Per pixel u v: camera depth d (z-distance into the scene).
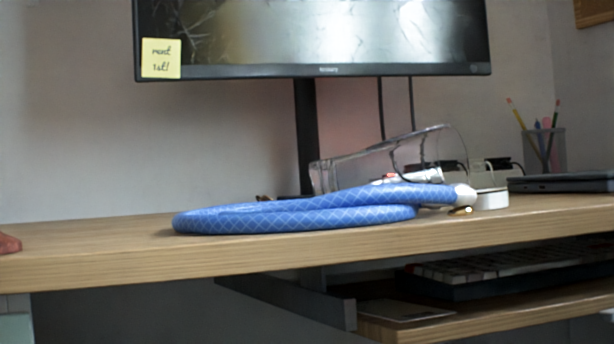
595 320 1.415
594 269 0.891
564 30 1.567
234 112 1.369
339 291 0.965
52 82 1.260
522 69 1.584
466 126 1.532
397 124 1.479
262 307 1.268
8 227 1.057
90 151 1.280
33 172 1.246
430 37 1.241
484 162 1.390
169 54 1.094
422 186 0.698
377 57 1.207
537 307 0.757
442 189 0.715
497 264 0.885
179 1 1.101
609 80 1.458
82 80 1.278
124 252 0.578
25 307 0.597
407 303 0.836
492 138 1.553
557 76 1.598
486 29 1.280
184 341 1.221
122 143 1.300
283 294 0.911
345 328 0.759
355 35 1.196
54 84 1.261
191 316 1.226
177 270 0.592
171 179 1.327
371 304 0.846
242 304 1.256
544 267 0.875
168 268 0.590
